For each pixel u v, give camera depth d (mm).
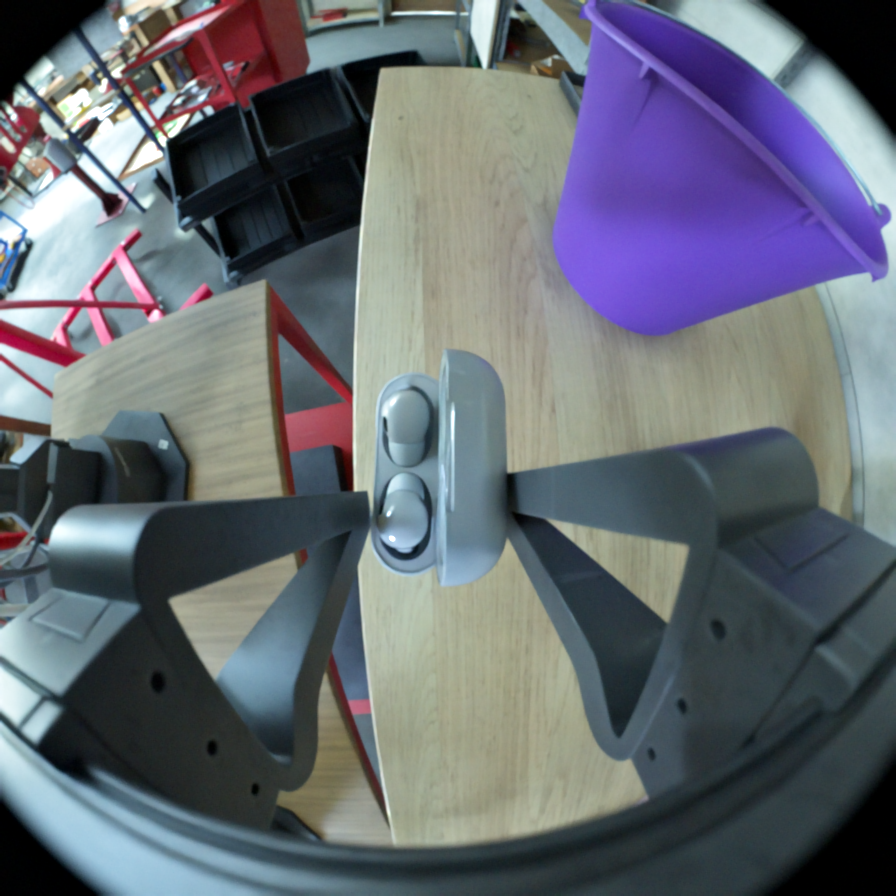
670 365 284
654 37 101
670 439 277
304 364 1188
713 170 91
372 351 276
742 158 74
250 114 721
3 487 139
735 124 61
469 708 252
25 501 164
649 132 103
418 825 235
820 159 93
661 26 88
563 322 283
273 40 791
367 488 267
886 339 195
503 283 285
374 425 271
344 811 312
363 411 272
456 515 72
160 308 1071
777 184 70
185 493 343
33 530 160
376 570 261
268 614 59
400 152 298
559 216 253
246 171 713
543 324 282
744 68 85
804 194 60
